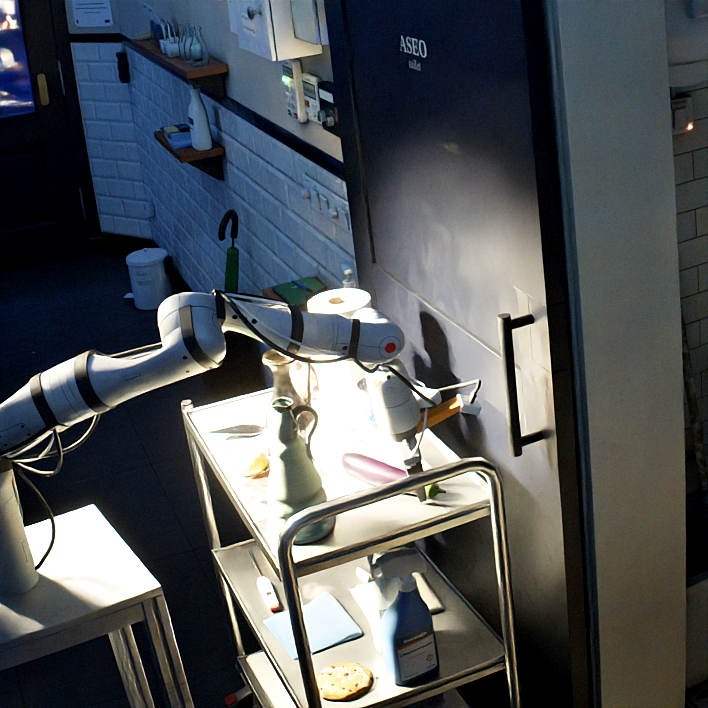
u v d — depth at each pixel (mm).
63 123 5933
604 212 1826
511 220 1877
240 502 1938
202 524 3350
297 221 3266
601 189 1818
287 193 3321
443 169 2123
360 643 2014
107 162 5938
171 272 5212
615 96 1808
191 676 2615
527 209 1819
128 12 5353
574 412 1891
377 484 1936
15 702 2494
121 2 5499
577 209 1803
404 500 1903
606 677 1971
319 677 1901
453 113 2041
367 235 2547
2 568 1678
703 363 2863
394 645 1860
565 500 1880
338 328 1756
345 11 2459
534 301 1848
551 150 1781
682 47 2173
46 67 5862
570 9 1754
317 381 2351
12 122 5816
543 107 1765
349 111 2516
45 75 5864
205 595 2974
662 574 1990
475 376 2124
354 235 2631
